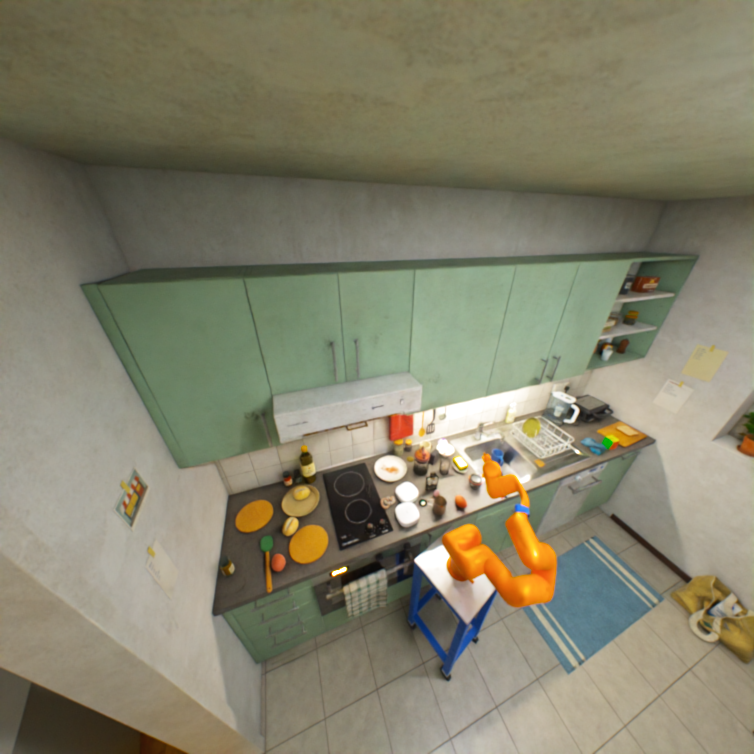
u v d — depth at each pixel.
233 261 1.084
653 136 0.540
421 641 1.728
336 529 1.422
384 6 0.227
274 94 0.380
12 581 0.448
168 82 0.350
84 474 0.623
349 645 1.709
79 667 0.600
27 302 0.563
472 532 1.194
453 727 1.431
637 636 1.756
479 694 1.533
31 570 0.456
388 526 1.438
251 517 1.473
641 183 1.095
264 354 0.978
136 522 0.766
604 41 0.267
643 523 2.236
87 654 0.590
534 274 1.246
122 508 0.721
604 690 1.550
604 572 2.078
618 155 0.681
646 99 0.386
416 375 1.279
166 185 0.917
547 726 1.436
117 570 0.667
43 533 0.508
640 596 1.944
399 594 1.799
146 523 0.811
